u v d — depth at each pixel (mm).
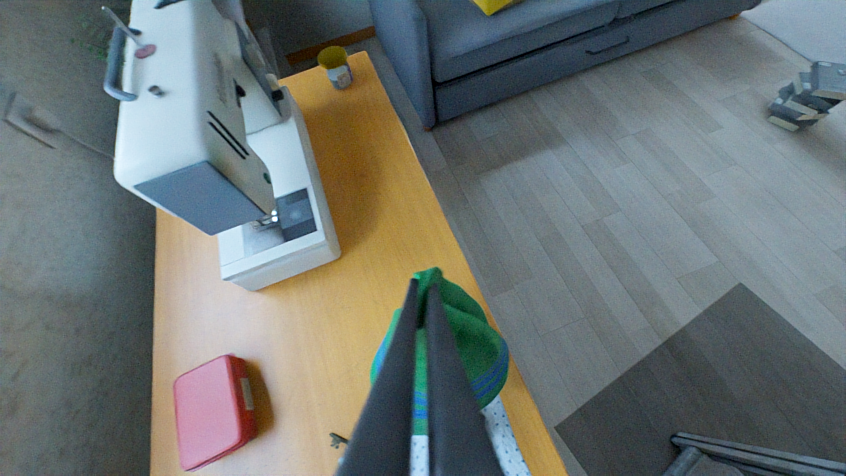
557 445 1031
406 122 1720
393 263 566
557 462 418
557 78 1622
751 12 1799
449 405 81
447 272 548
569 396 1086
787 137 1432
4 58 653
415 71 1318
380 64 1954
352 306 539
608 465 995
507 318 1220
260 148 604
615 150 1499
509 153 1557
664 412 1039
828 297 1134
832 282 1154
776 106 1451
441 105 1498
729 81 1606
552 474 413
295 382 496
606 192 1409
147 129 340
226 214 401
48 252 596
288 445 460
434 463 69
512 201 1439
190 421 445
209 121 338
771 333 1104
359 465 67
